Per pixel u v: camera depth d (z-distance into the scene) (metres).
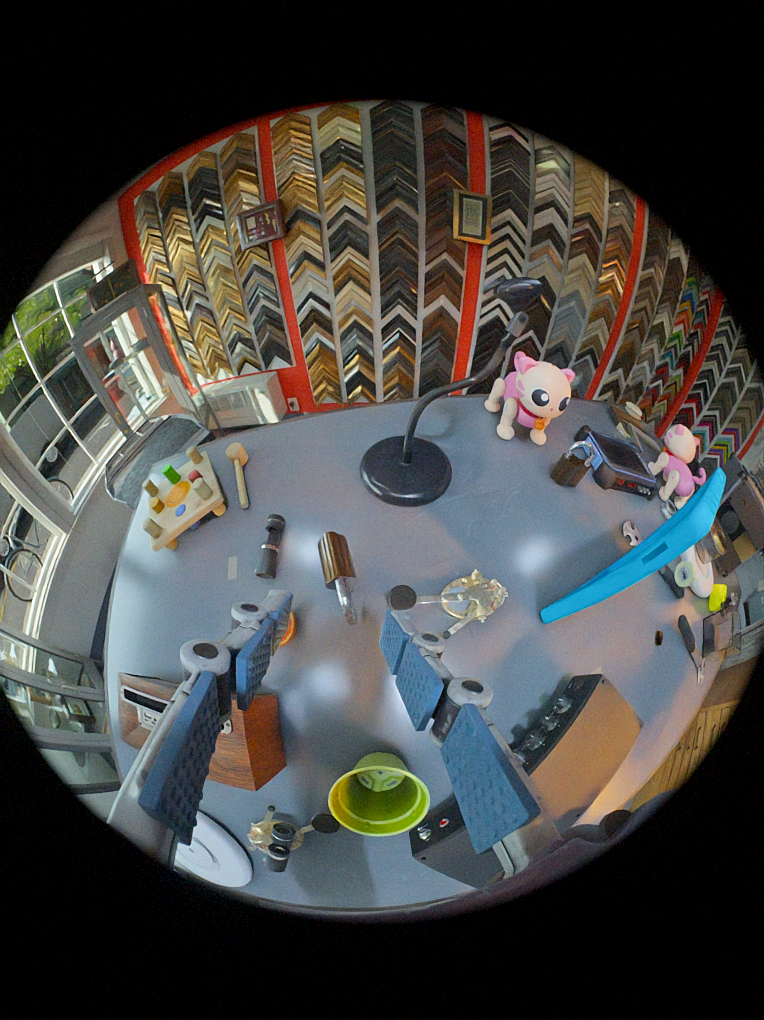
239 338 1.293
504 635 0.277
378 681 0.258
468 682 0.067
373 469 0.420
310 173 0.375
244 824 0.111
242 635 0.072
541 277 0.754
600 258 0.464
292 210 0.592
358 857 0.092
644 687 0.168
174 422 0.920
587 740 0.120
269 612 0.099
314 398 1.737
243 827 0.106
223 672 0.051
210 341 1.274
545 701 0.213
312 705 0.240
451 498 0.408
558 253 0.579
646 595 0.261
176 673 0.245
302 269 0.927
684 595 0.228
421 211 0.604
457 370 1.459
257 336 1.297
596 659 0.228
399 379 1.550
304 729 0.220
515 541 0.355
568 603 0.221
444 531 0.373
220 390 1.502
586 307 0.785
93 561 0.929
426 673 0.075
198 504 0.362
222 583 0.335
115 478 0.734
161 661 0.251
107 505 1.073
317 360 1.468
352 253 0.850
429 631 0.291
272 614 0.098
